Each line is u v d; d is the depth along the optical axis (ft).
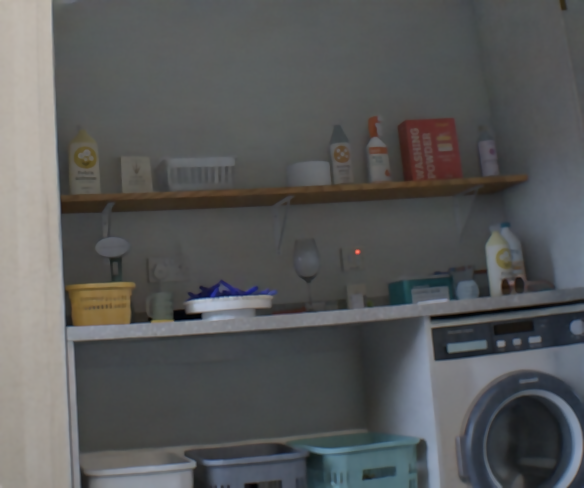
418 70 12.208
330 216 11.435
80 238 10.936
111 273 10.090
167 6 11.985
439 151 11.145
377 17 12.359
